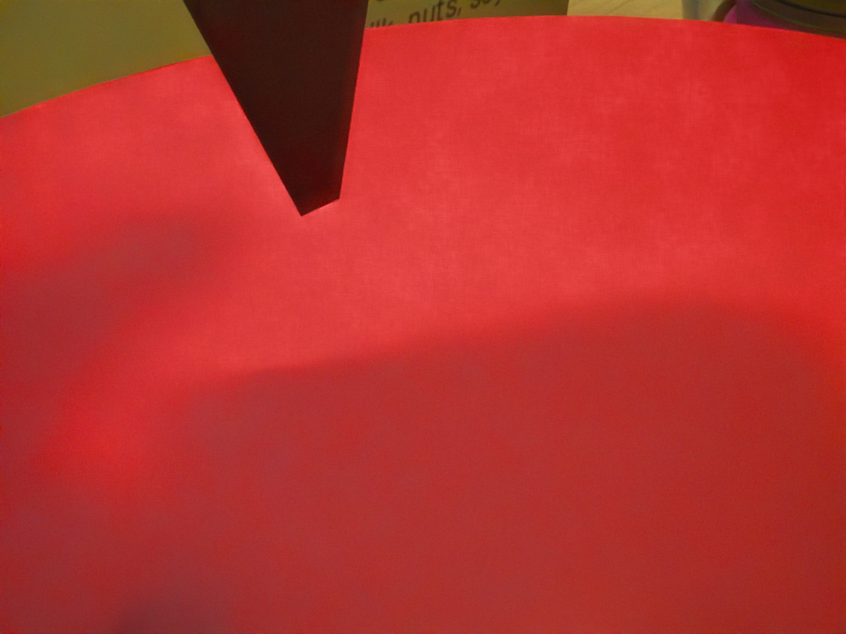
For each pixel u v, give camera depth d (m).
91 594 0.086
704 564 0.085
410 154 0.121
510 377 0.098
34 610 0.085
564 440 0.093
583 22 0.136
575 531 0.087
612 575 0.084
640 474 0.091
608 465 0.091
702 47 0.131
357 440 0.095
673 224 0.111
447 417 0.096
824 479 0.089
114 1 0.330
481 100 0.127
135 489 0.093
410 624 0.083
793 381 0.096
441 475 0.092
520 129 0.122
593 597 0.083
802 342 0.099
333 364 0.101
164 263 0.111
